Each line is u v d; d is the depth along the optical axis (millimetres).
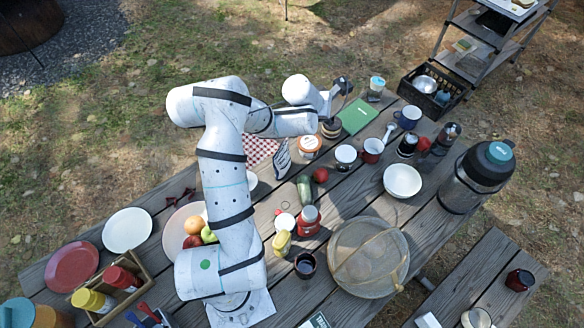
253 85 2633
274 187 1306
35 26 2793
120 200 2098
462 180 1053
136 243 1493
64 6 3198
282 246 1033
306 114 1022
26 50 2847
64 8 3181
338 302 1081
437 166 1358
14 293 1800
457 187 1134
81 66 2746
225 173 699
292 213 1247
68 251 1470
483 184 1037
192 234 1153
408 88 2451
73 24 3047
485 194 1028
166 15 3119
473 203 1159
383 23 3058
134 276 1042
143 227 1534
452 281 1413
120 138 2354
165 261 1151
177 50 2855
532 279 1323
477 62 2497
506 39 2045
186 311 1066
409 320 1333
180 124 767
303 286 1107
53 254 1446
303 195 1235
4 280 1836
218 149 691
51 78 2671
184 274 709
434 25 3037
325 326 1038
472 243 1948
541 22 2431
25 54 2830
